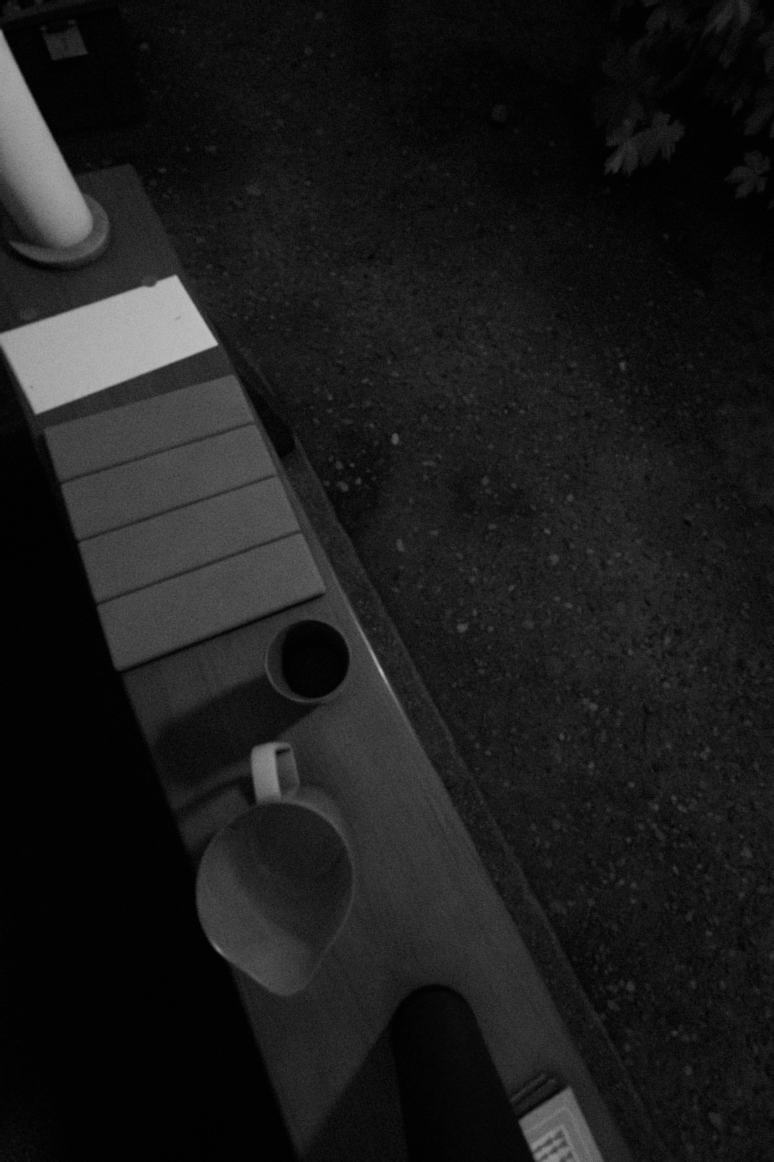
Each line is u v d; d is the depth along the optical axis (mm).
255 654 587
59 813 960
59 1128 830
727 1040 1032
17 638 1046
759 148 1841
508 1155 312
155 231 753
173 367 689
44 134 615
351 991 499
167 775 541
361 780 557
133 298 715
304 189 1605
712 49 1354
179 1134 842
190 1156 835
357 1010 495
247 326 1436
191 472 626
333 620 606
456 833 550
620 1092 913
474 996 507
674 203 1710
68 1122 834
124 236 745
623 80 1505
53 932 906
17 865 930
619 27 1979
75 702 1020
